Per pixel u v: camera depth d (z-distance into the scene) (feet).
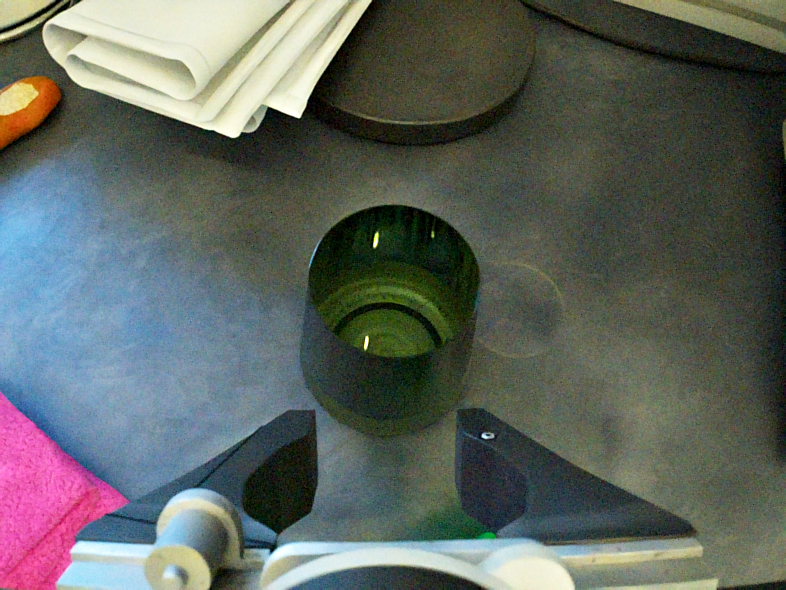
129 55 0.980
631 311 1.154
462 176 1.264
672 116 1.371
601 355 1.113
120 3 0.996
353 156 1.272
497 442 0.544
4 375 1.042
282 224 1.196
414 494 0.997
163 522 0.363
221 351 1.083
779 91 1.437
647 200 1.264
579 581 0.353
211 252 1.164
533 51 1.319
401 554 0.289
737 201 1.279
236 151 1.265
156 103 0.988
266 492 0.512
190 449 1.009
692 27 1.514
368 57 1.310
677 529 0.388
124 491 0.973
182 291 1.127
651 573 0.356
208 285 1.135
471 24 1.372
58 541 0.882
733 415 1.075
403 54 1.319
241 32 1.015
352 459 1.016
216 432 1.023
